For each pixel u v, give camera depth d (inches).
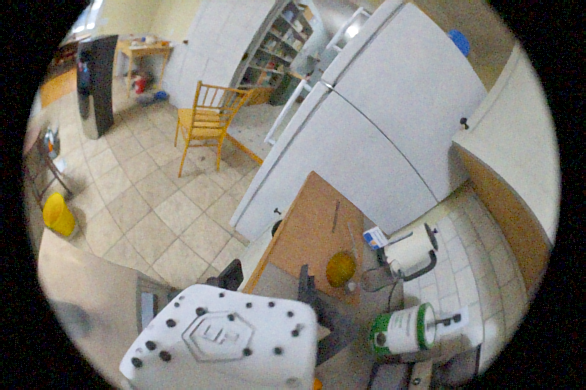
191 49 45.89
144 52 38.13
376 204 25.86
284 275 11.92
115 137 36.35
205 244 40.12
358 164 23.48
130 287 7.47
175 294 3.75
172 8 35.20
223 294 3.32
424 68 12.24
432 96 13.76
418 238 16.35
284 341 2.07
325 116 21.45
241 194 59.02
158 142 49.39
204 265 36.18
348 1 26.52
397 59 13.32
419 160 19.14
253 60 71.86
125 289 6.97
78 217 16.03
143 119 49.70
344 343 2.42
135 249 26.38
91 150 26.33
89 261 5.31
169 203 40.36
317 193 21.60
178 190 44.75
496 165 6.04
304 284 4.59
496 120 6.38
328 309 3.55
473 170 11.70
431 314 8.36
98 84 18.10
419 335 6.41
